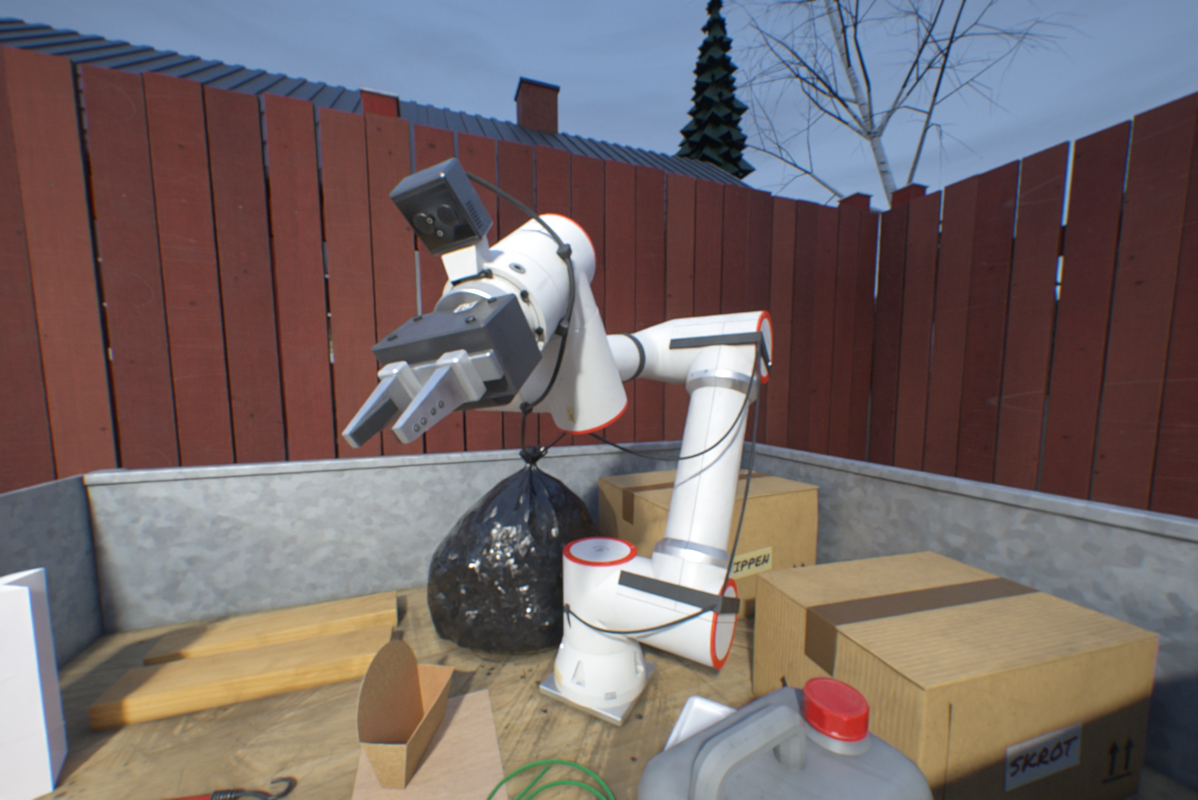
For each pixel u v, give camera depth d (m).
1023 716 0.440
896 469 0.825
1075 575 0.599
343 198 1.184
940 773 0.418
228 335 1.122
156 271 1.062
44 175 0.980
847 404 1.908
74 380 1.028
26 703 0.498
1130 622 0.553
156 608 0.868
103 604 0.839
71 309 1.015
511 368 0.247
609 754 0.562
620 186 1.455
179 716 0.630
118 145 1.018
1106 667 0.467
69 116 0.985
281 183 1.132
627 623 0.597
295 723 0.616
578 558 0.646
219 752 0.568
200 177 1.074
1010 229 1.464
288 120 1.126
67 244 1.003
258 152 1.110
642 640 0.600
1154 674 0.536
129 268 1.044
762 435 1.759
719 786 0.256
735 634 0.833
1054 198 1.359
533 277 0.293
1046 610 0.539
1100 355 1.278
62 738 0.563
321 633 0.809
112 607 0.844
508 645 0.745
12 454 1.002
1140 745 0.496
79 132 0.995
